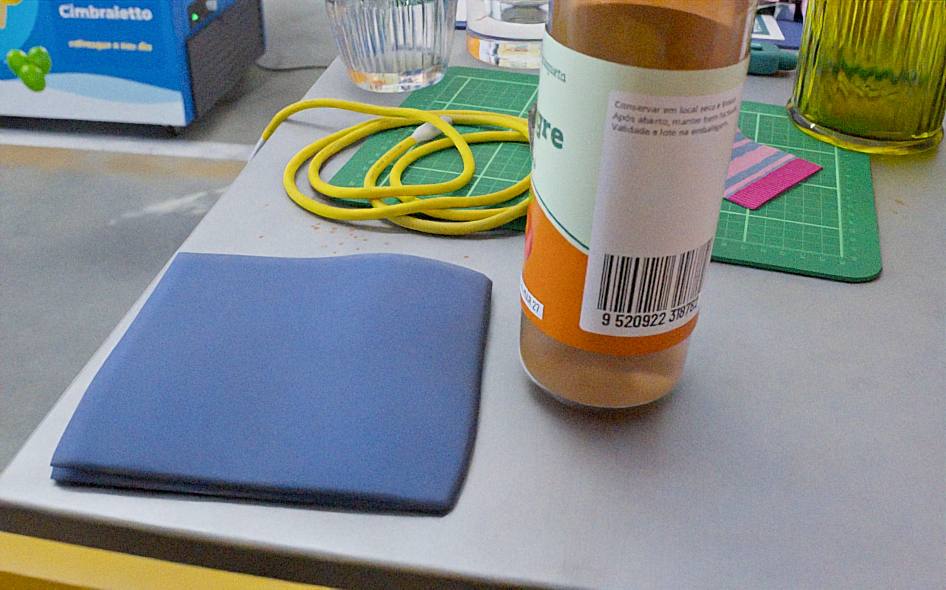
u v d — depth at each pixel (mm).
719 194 355
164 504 355
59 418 394
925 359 431
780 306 466
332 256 502
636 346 372
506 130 627
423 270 461
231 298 448
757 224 527
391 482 357
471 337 430
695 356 433
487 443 385
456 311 440
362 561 336
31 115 2654
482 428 392
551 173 352
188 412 381
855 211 541
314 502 355
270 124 653
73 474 362
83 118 2631
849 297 473
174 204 2373
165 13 2428
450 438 378
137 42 2483
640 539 343
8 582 238
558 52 331
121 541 352
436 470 364
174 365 402
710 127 330
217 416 381
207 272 466
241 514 352
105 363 403
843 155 603
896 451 380
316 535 344
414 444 372
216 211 542
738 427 393
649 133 325
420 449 371
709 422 395
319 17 3599
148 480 361
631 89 318
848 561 333
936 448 381
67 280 2084
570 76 329
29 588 237
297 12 3653
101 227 2278
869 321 456
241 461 365
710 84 320
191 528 346
